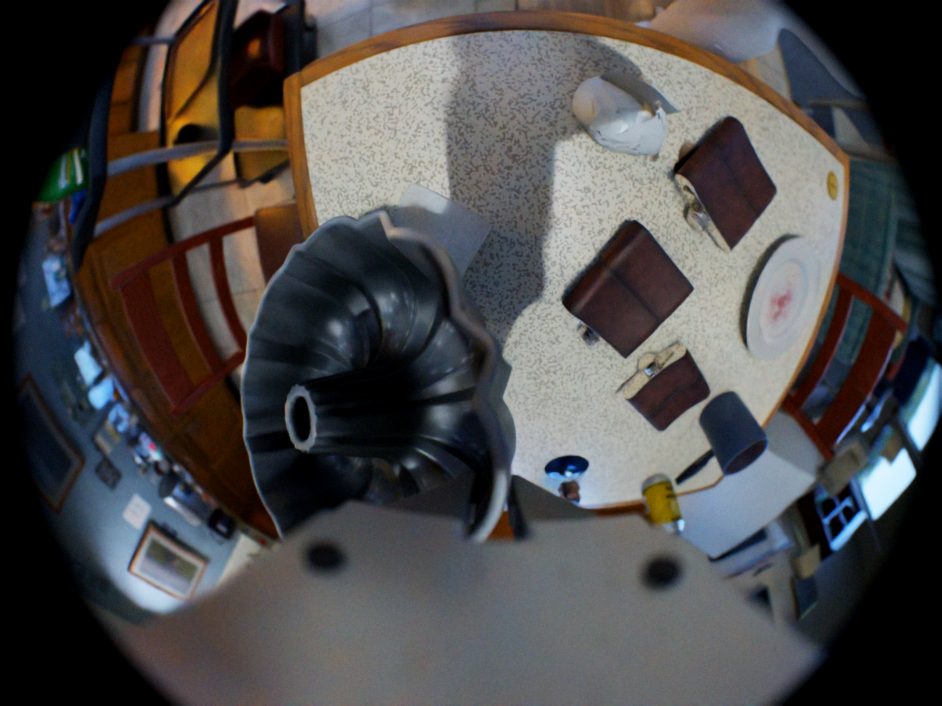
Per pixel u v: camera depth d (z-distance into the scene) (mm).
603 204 187
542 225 206
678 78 99
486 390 91
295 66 410
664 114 105
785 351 201
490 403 92
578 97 128
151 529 691
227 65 175
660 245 177
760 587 818
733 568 1004
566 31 99
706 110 108
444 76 138
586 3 115
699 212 154
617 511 1669
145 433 770
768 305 189
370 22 405
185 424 1106
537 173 182
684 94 107
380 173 192
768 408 280
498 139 169
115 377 537
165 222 831
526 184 188
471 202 203
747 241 166
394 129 168
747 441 203
